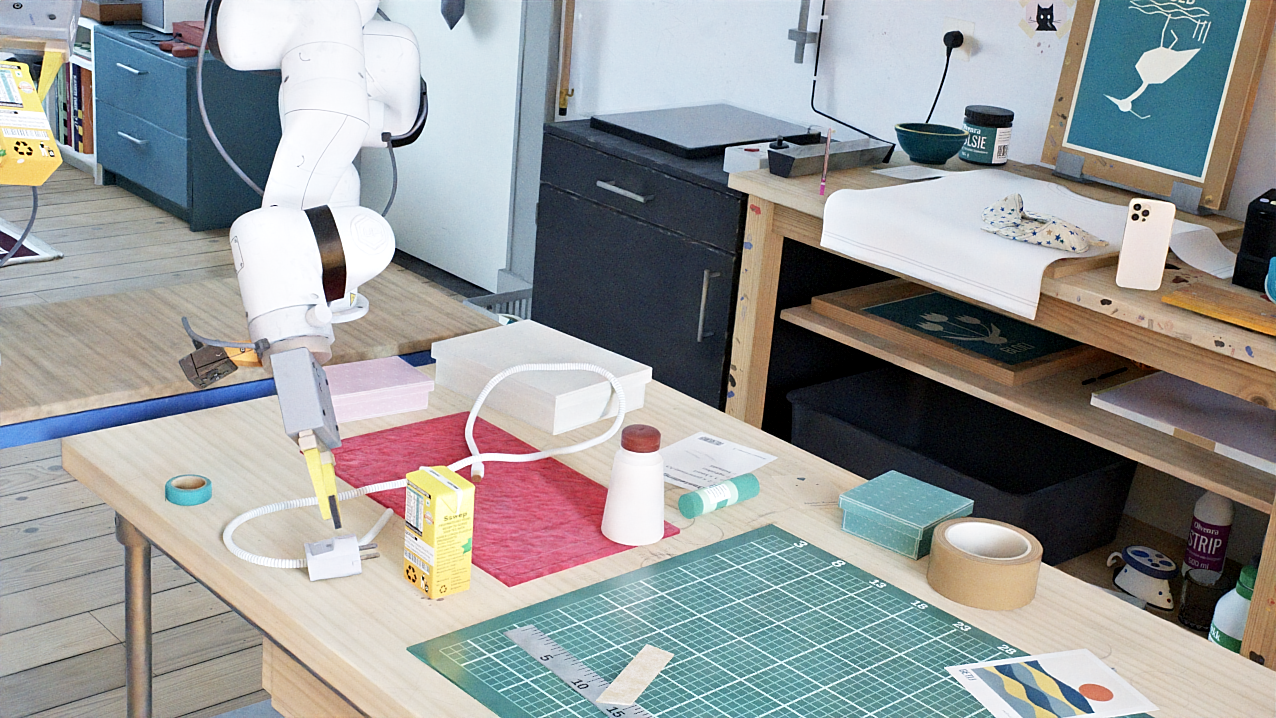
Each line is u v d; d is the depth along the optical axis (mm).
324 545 1550
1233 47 3127
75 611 3219
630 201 3676
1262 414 3047
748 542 1695
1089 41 3343
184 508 1666
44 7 1575
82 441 1795
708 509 1742
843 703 1420
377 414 1927
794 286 3616
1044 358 3222
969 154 3542
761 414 3442
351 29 1742
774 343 3629
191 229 5605
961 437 3665
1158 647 1567
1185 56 3197
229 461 1779
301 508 1688
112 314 2154
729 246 3471
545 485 1778
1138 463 3518
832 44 3949
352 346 2119
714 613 1549
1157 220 2719
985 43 3632
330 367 1963
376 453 1819
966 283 2889
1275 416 3043
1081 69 3360
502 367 1968
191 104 5465
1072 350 3283
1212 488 2799
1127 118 3293
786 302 3614
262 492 1715
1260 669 1545
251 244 1589
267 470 1766
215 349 1580
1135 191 3299
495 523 1682
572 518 1709
